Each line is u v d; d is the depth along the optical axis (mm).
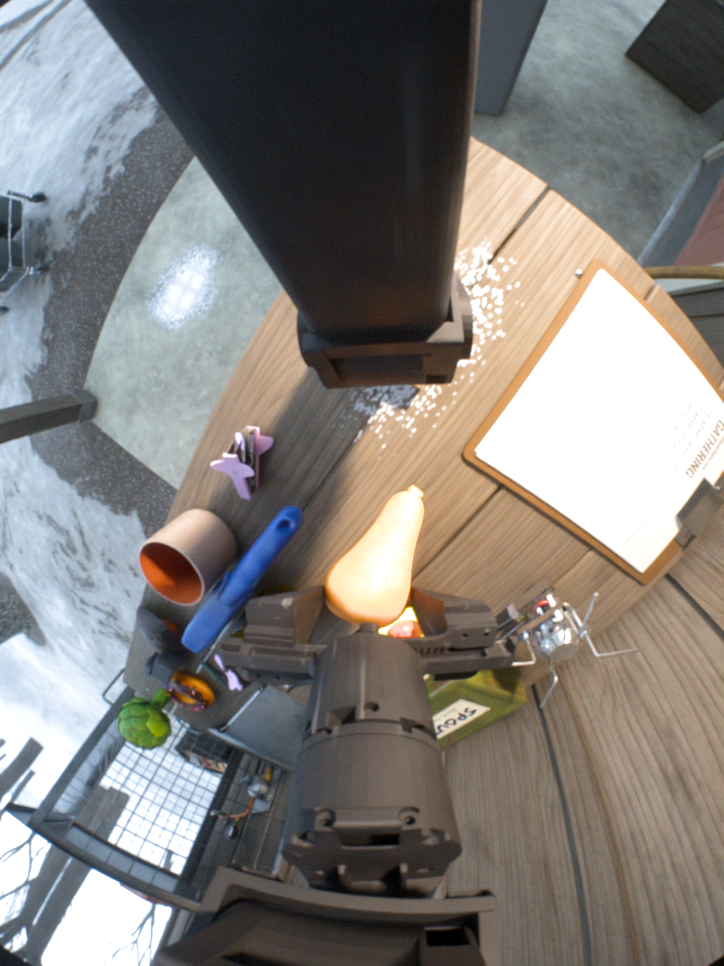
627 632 340
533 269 233
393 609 237
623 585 324
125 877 227
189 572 344
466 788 359
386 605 233
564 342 246
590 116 593
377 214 58
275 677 175
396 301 95
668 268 370
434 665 167
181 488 342
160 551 321
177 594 308
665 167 608
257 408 302
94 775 673
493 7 214
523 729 372
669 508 281
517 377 264
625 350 239
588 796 213
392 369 145
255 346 282
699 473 263
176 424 1181
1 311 1024
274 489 328
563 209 207
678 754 173
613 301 226
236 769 1240
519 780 307
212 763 1366
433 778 80
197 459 327
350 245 68
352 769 79
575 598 336
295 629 186
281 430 307
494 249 232
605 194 719
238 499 337
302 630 200
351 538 337
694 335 223
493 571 333
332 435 303
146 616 389
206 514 331
